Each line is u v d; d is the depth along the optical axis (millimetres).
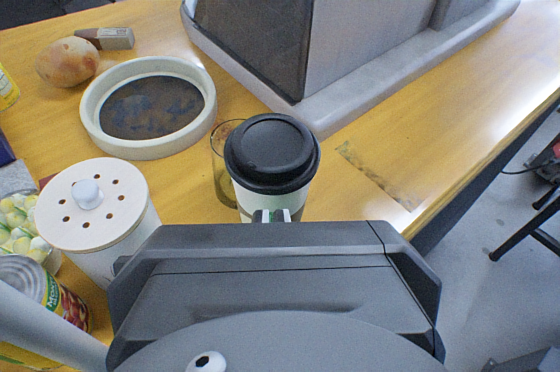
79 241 292
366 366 53
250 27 506
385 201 472
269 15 459
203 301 98
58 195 316
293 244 124
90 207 307
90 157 498
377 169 502
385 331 64
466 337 1249
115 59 622
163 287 104
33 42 643
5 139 489
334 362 52
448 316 1289
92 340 247
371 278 107
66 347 215
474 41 688
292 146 298
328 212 460
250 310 93
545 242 1203
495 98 595
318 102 523
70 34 659
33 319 182
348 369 52
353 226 138
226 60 591
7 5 2343
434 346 86
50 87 576
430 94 595
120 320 128
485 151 527
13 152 487
